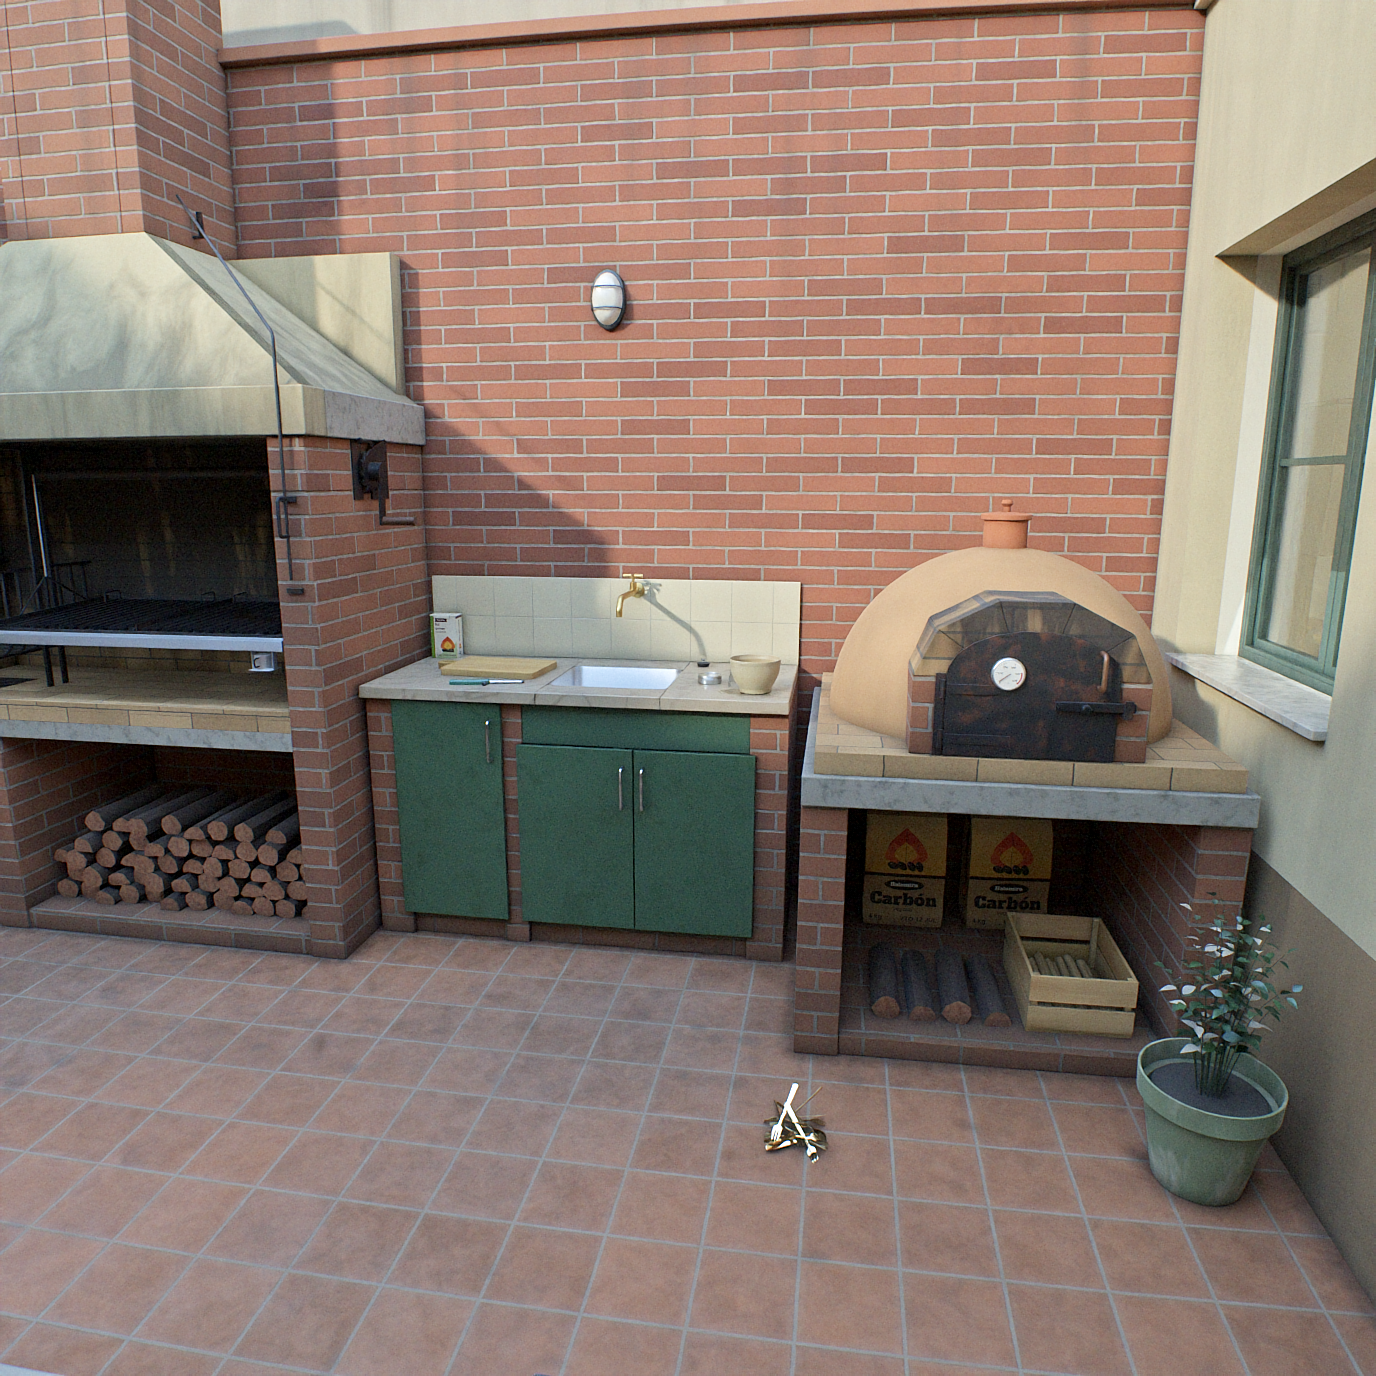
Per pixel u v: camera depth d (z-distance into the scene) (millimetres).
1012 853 3111
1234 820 2251
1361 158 1939
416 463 3456
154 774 3854
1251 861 2382
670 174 3163
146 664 3725
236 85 3317
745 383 3270
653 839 3028
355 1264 1854
